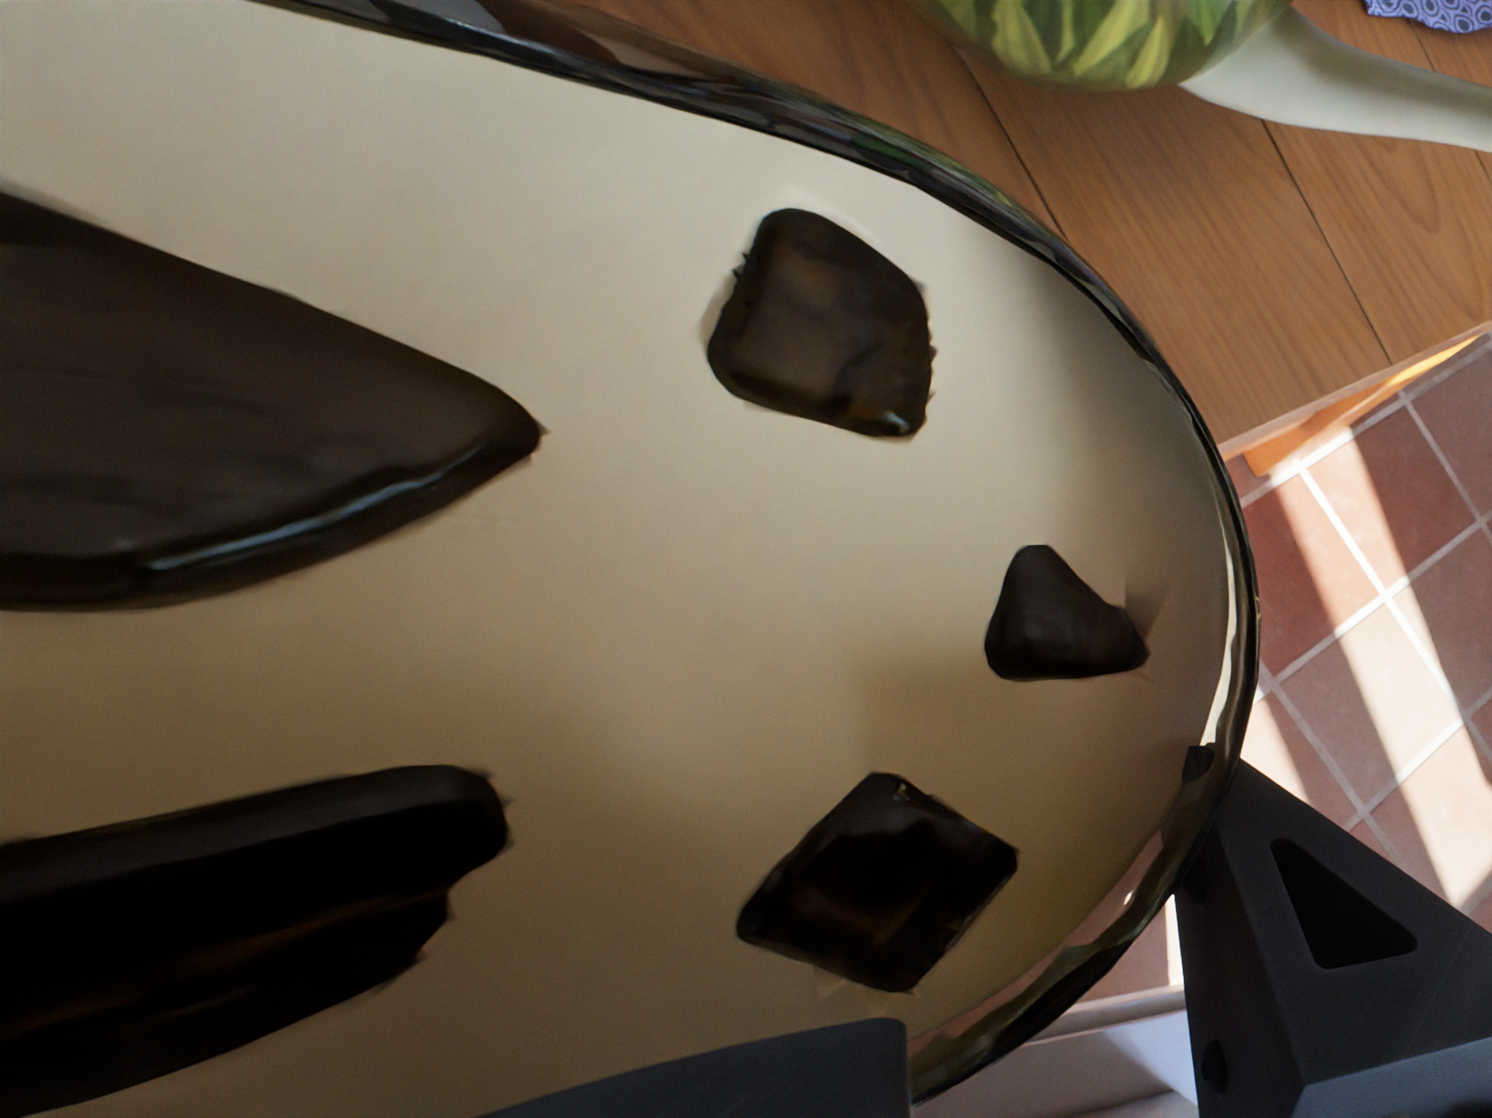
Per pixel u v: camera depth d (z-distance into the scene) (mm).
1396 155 461
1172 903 1109
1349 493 1311
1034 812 115
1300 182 430
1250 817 116
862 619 100
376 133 78
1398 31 472
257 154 77
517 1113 52
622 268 84
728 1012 100
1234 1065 109
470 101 79
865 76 338
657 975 96
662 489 88
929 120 347
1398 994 103
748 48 321
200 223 76
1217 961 113
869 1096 56
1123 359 109
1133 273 382
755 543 93
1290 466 1268
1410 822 1291
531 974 91
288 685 81
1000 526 106
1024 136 365
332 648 81
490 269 81
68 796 80
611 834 91
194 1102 86
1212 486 119
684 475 88
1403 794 1291
